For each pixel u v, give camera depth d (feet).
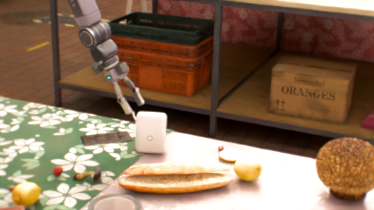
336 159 4.248
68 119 5.712
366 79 13.700
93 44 4.760
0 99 6.171
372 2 10.532
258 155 5.098
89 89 12.725
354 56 15.363
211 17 16.578
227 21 16.399
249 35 16.300
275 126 11.297
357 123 11.149
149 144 5.016
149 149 5.033
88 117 5.778
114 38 12.372
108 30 4.827
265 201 4.365
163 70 12.260
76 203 4.249
